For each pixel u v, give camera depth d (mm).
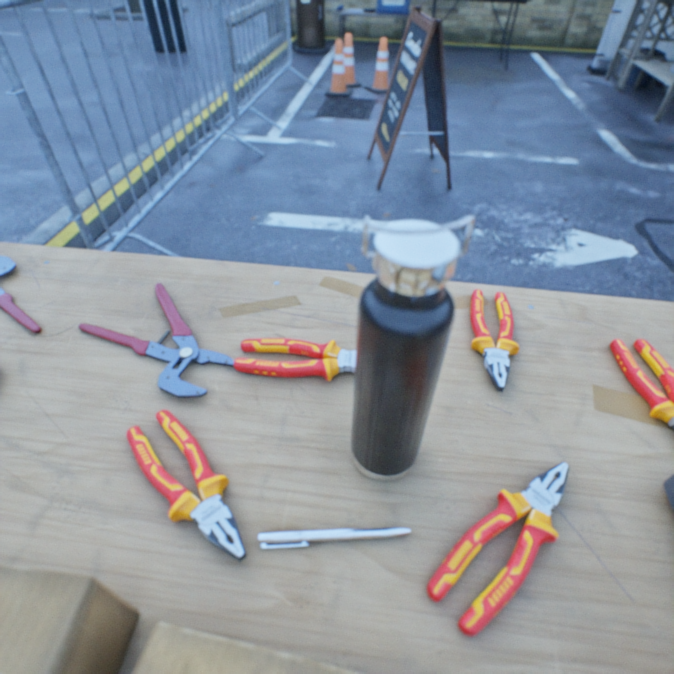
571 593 375
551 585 379
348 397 526
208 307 642
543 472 458
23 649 258
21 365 552
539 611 364
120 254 738
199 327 610
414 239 282
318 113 3890
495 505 431
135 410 505
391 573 384
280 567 386
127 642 337
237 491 436
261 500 430
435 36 2304
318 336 602
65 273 696
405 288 280
